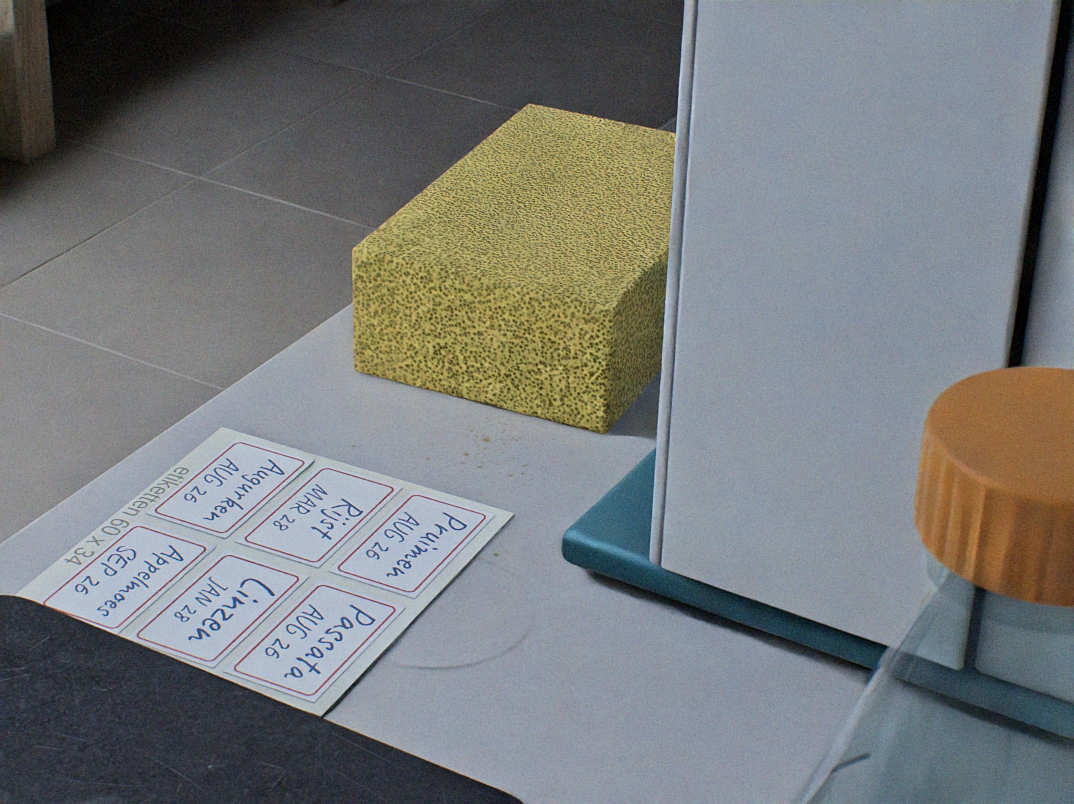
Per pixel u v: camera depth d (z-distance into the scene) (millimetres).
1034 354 676
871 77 659
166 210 3154
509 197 949
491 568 814
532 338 888
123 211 3147
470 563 817
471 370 907
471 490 858
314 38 3716
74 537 823
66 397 2712
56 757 689
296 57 3644
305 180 3250
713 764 724
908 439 705
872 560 731
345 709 743
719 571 764
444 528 833
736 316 718
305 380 925
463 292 892
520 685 757
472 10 3846
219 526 829
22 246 3047
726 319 720
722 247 710
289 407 907
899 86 656
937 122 655
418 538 827
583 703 749
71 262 3012
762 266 705
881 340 695
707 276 717
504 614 791
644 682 760
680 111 698
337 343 952
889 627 738
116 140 3350
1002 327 672
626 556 791
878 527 724
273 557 814
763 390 725
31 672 725
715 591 776
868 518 725
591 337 876
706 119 693
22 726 702
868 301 691
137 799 674
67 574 801
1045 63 631
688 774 720
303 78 3571
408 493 853
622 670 765
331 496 849
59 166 3267
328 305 2929
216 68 3596
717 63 683
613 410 895
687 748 731
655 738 735
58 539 822
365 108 3477
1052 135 760
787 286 704
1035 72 633
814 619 753
